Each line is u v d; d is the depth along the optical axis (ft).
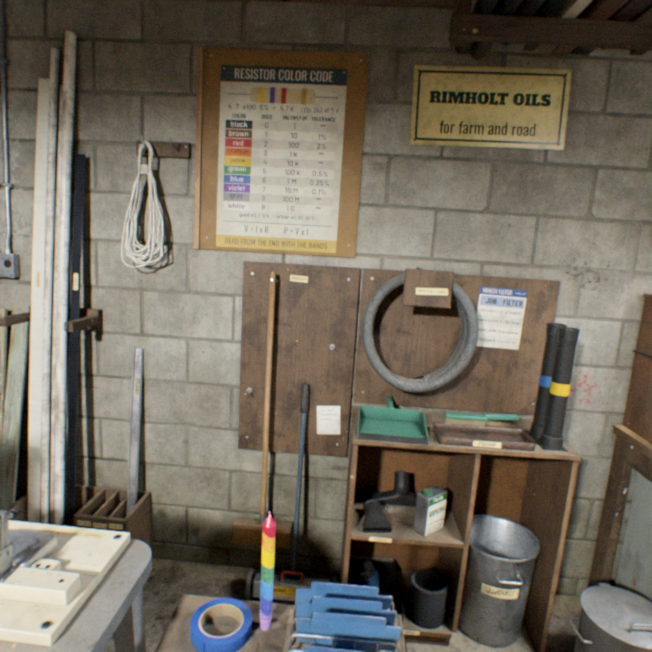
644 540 5.904
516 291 6.169
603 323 6.239
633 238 6.029
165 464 6.989
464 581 6.065
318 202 6.163
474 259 6.197
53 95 6.011
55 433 6.405
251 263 6.318
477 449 5.340
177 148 6.064
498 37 4.559
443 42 5.769
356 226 6.188
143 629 2.954
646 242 6.027
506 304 6.206
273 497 6.958
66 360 6.367
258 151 6.097
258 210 6.226
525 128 5.870
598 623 4.869
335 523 6.967
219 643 2.632
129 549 2.964
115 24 5.958
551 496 5.800
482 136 5.918
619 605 5.085
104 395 6.842
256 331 6.473
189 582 6.787
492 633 5.888
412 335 6.353
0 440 6.648
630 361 6.300
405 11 5.733
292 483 6.901
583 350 6.315
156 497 7.075
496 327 6.266
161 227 6.143
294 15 5.816
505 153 5.947
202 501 7.039
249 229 6.276
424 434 5.655
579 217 6.041
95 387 6.829
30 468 6.568
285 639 2.726
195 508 7.082
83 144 6.246
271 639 2.780
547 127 5.852
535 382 6.362
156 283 6.509
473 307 5.742
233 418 6.782
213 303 6.508
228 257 6.390
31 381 6.452
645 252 6.049
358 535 5.669
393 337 6.374
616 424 6.460
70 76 5.944
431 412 6.516
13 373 6.642
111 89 6.105
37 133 6.142
